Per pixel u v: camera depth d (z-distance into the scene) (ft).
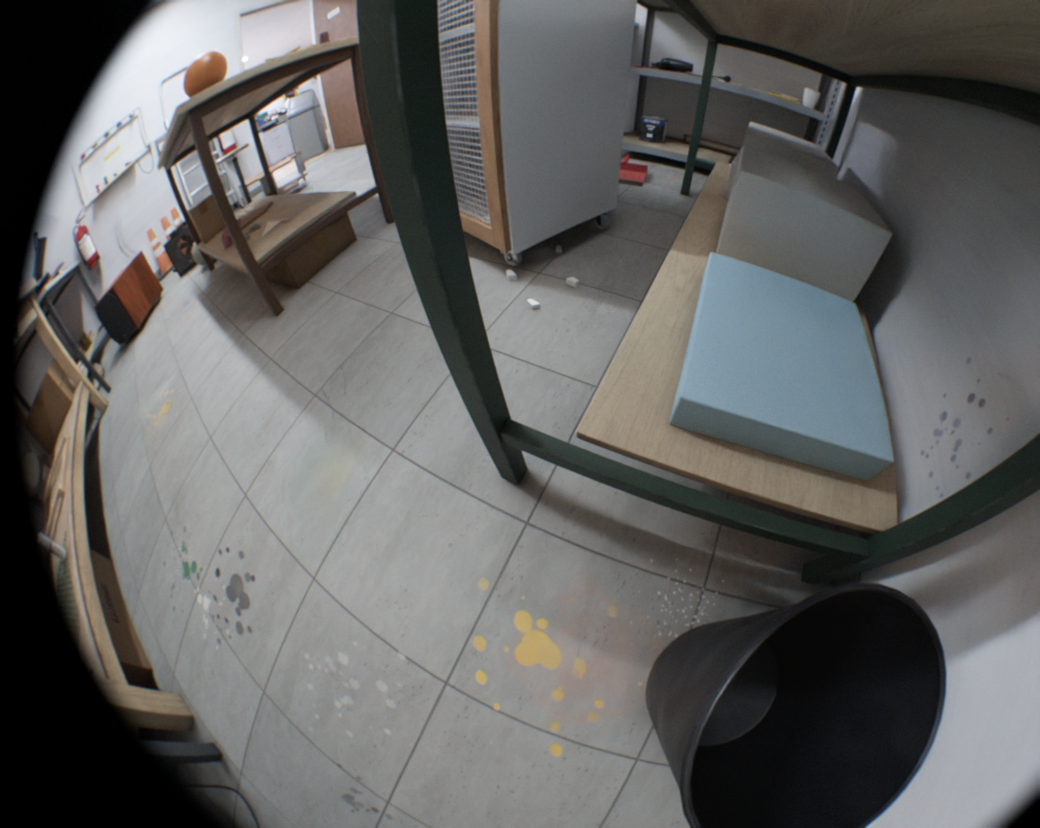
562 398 2.186
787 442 1.208
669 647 1.252
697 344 1.378
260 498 1.443
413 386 2.144
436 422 1.994
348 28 4.247
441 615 1.314
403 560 1.454
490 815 0.623
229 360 2.094
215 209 2.561
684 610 1.445
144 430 1.322
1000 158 0.676
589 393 2.226
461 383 1.103
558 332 2.548
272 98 2.233
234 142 4.011
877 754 0.398
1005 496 0.506
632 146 5.295
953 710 0.339
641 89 5.420
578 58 1.836
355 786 0.511
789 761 0.640
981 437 0.842
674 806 0.733
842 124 2.842
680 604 1.464
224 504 1.319
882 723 0.499
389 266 3.026
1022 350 0.672
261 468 1.570
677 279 1.991
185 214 2.183
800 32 1.442
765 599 1.472
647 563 1.594
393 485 1.704
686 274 2.035
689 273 2.045
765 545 1.665
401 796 0.572
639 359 1.567
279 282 2.832
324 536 1.427
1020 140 0.489
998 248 0.816
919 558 0.963
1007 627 0.355
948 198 1.201
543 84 1.823
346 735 0.731
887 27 0.643
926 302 1.437
